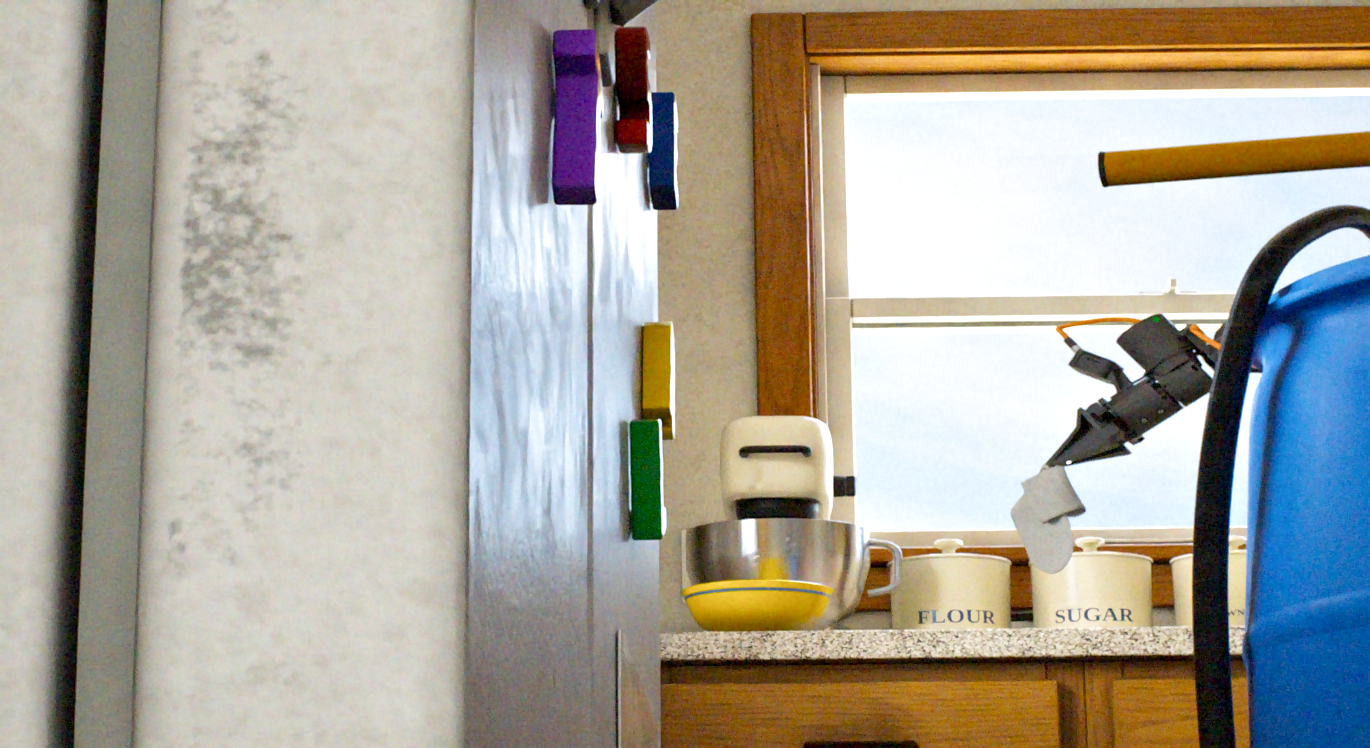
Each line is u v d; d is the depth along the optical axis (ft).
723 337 14.531
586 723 3.094
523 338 2.474
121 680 2.023
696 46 14.940
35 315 2.054
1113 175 6.024
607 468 3.517
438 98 2.092
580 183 2.750
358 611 1.991
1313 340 7.001
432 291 2.054
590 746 3.186
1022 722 11.954
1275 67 15.063
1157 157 6.002
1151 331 12.522
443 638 1.993
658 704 4.632
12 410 2.036
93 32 2.145
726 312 14.565
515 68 2.449
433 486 2.017
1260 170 5.966
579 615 3.029
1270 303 7.117
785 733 11.972
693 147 14.797
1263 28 14.821
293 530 2.007
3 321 2.053
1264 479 7.085
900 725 11.966
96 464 2.064
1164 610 14.108
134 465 2.063
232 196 2.072
